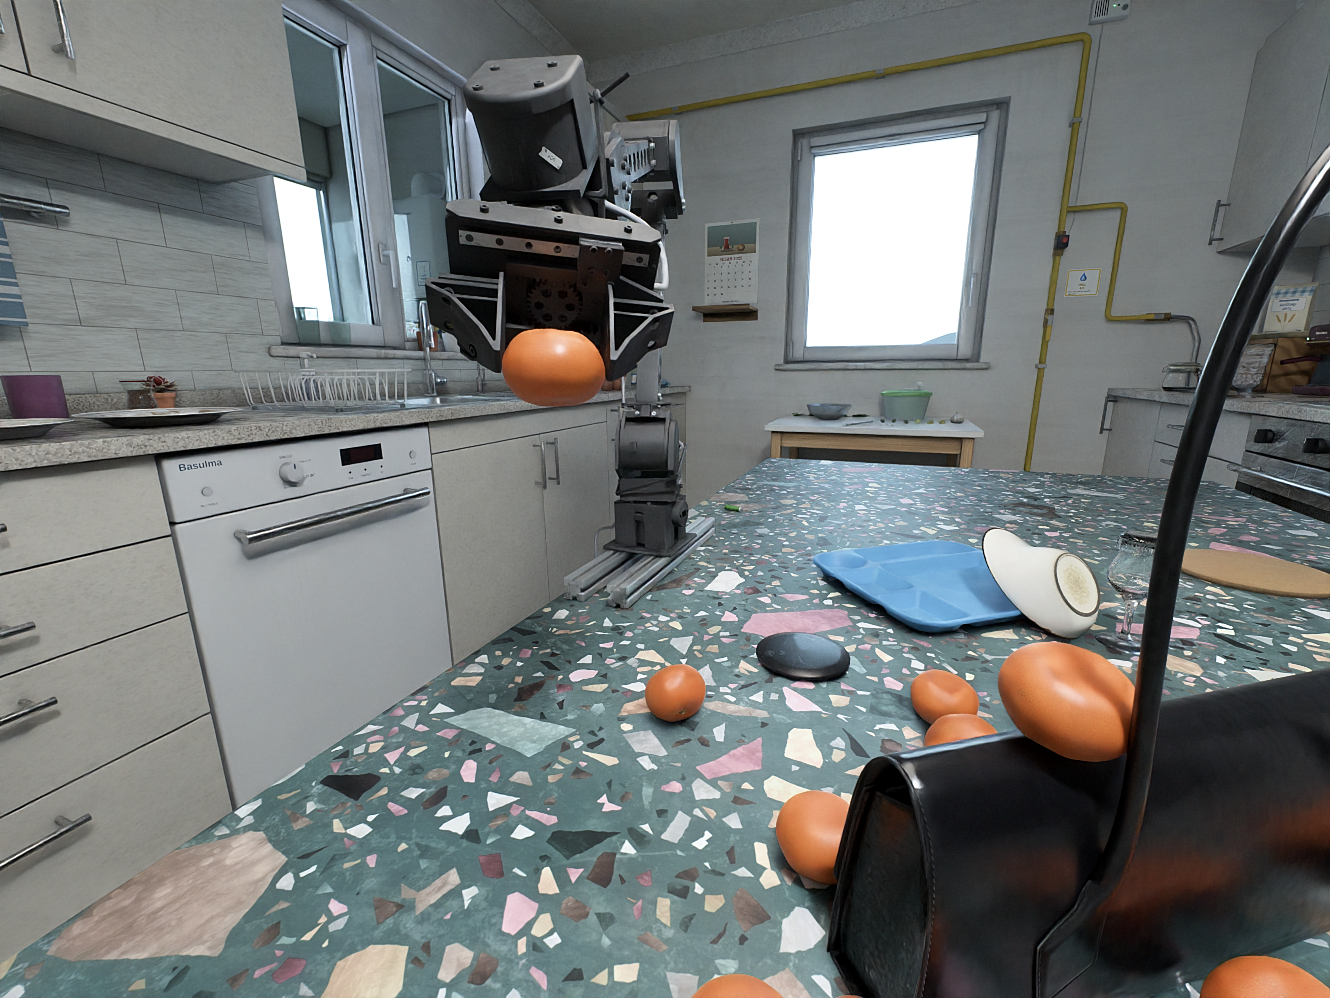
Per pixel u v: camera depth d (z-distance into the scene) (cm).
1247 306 18.1
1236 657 58.4
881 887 26.6
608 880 33.4
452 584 160.7
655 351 80.7
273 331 165.3
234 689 107.6
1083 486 141.8
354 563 130.0
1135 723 21.8
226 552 104.3
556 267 30.9
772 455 257.6
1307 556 89.0
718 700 51.4
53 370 122.8
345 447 125.0
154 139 119.8
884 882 26.4
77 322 125.8
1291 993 22.4
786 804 34.8
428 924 30.8
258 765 113.0
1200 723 26.9
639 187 307.4
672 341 325.0
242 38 122.6
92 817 89.3
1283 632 63.7
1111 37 229.9
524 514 190.3
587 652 60.2
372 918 31.1
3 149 113.5
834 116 271.3
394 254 202.1
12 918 81.7
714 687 53.5
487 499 172.0
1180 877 25.2
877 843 26.7
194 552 99.5
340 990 27.5
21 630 77.1
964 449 228.5
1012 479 151.1
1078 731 22.6
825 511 118.7
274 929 30.6
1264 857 26.5
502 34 246.5
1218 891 26.0
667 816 38.1
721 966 28.5
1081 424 262.4
